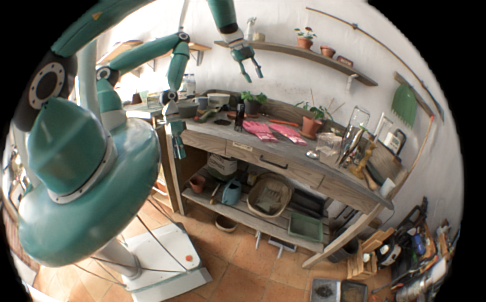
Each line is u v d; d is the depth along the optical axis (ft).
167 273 2.152
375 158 1.819
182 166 3.599
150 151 0.773
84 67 0.290
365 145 2.251
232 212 3.106
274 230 2.867
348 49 1.198
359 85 1.634
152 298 1.848
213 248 3.406
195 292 2.513
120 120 0.990
